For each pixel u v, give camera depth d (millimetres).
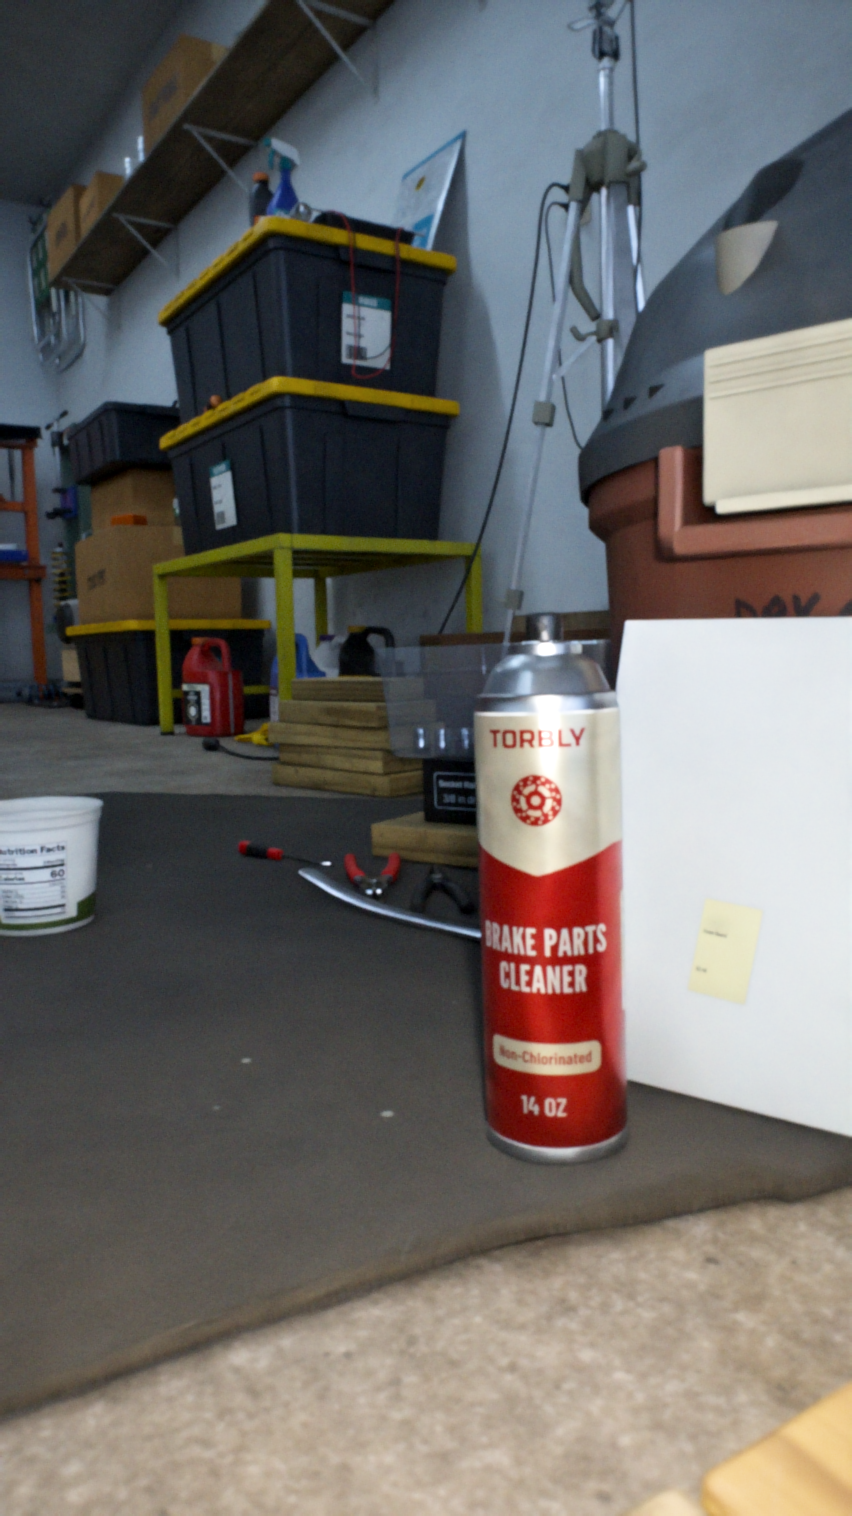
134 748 2593
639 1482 284
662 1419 308
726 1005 505
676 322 593
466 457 2623
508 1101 454
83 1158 469
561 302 1680
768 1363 331
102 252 4405
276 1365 336
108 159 4828
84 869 864
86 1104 527
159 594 2931
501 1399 318
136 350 4685
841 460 475
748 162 1829
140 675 3359
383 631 2665
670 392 566
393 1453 297
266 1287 364
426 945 801
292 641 2269
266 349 2339
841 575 511
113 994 698
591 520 698
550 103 2249
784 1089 482
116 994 698
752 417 502
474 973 730
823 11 1674
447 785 1123
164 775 2002
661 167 2000
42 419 5875
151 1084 551
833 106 1677
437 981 714
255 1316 351
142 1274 374
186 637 3396
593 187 1644
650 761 552
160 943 821
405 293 2426
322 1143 481
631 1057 527
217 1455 297
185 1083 551
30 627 5940
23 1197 433
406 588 2913
